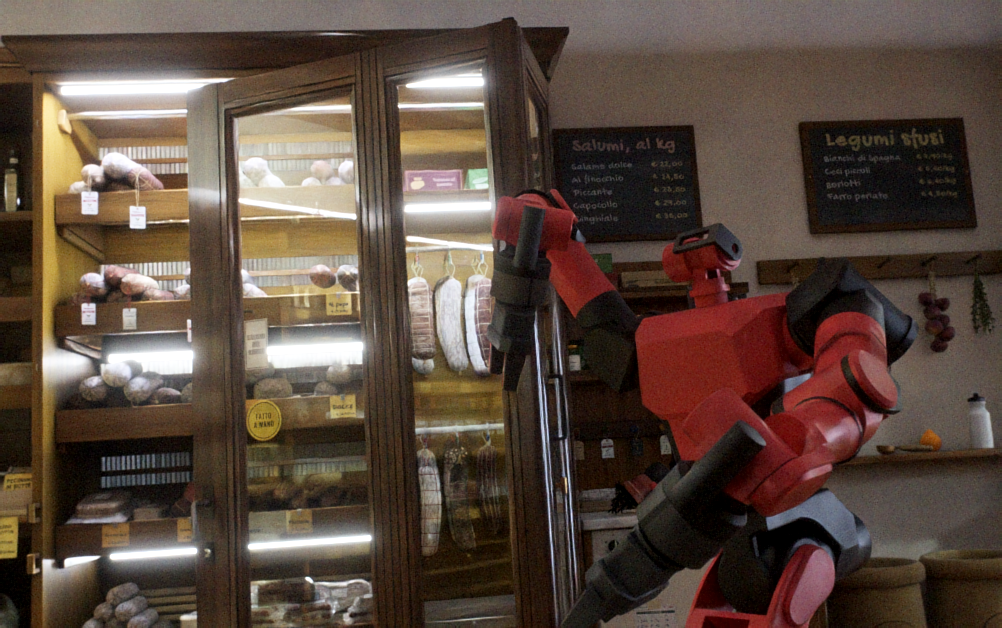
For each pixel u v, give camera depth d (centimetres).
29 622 310.1
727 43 383.9
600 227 365.6
